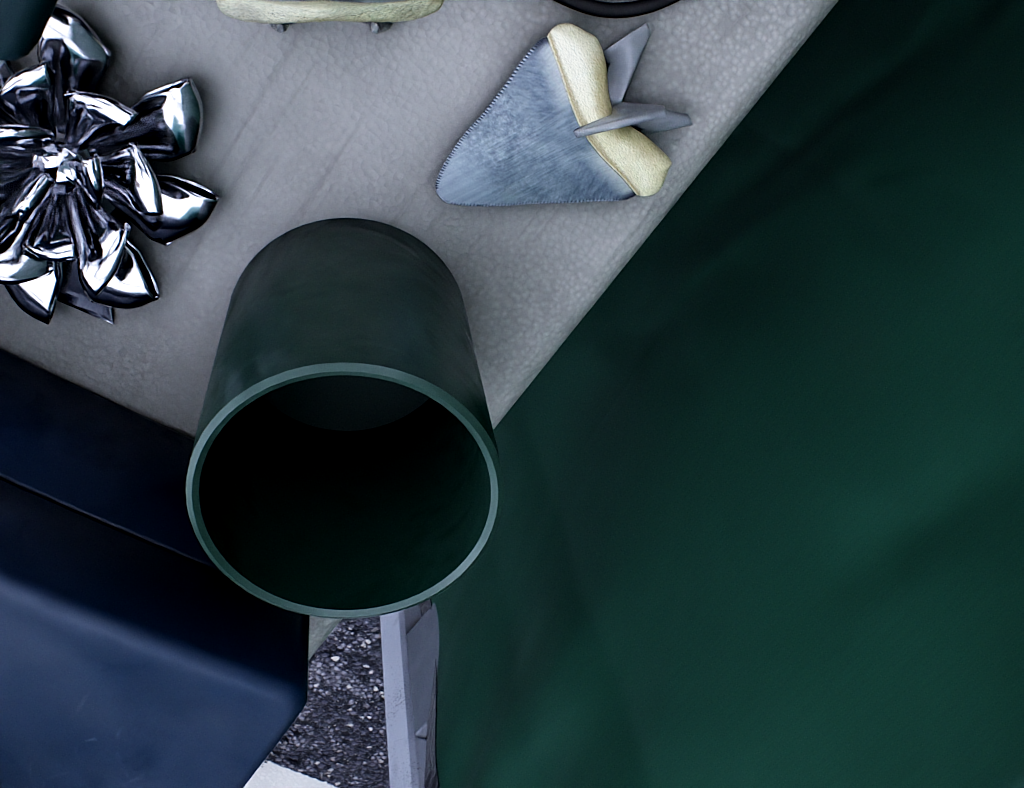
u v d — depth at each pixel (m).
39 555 0.219
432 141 0.259
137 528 0.248
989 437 0.325
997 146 0.372
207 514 0.217
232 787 0.254
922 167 0.410
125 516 0.249
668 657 0.420
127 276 0.255
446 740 0.547
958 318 0.359
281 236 0.266
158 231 0.252
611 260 0.287
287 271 0.241
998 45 0.401
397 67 0.247
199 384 0.288
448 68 0.249
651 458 0.497
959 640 0.296
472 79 0.252
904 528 0.342
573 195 0.264
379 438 0.295
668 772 0.381
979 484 0.323
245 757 0.248
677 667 0.411
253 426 0.272
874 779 0.298
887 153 0.435
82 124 0.226
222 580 0.253
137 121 0.235
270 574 0.231
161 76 0.238
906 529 0.341
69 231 0.232
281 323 0.216
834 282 0.431
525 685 0.502
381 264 0.244
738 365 0.465
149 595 0.232
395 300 0.228
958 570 0.309
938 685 0.294
